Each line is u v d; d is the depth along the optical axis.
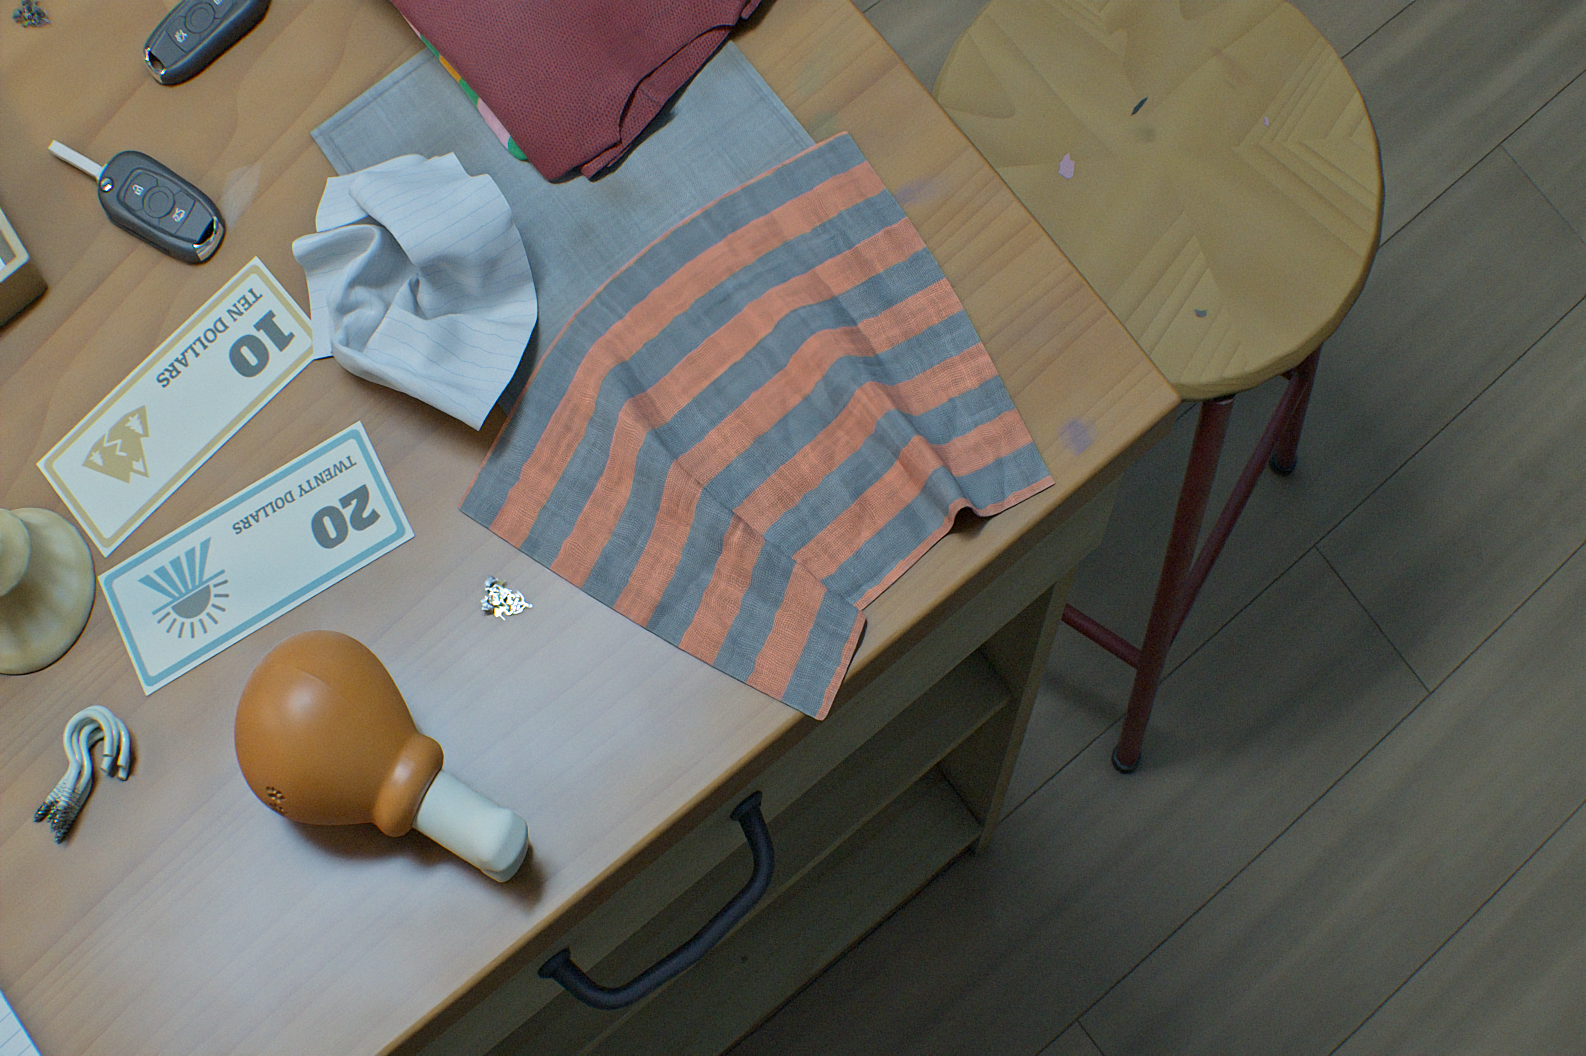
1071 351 1.108
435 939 1.017
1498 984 1.993
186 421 1.102
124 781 1.043
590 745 1.047
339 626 1.067
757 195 1.135
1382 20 2.329
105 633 1.067
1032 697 1.615
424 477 1.091
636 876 1.114
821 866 1.932
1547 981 1.992
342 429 1.100
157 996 1.009
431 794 0.993
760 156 1.144
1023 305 1.117
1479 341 2.204
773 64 1.164
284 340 1.115
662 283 1.119
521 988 1.129
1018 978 2.006
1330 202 1.516
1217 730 2.078
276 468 1.094
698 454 1.092
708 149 1.145
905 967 2.011
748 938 1.912
